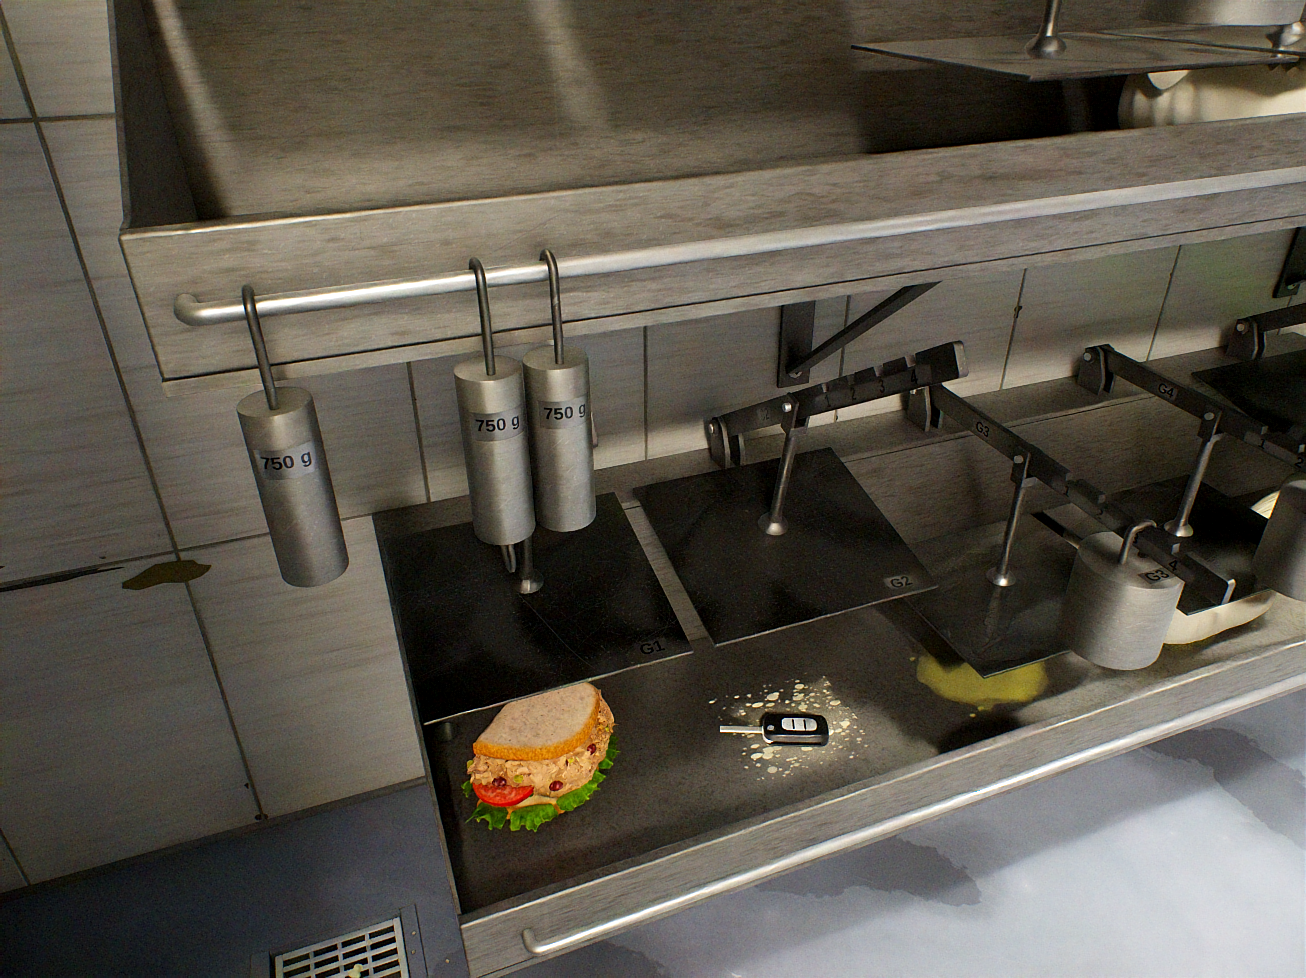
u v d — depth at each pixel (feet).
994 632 3.113
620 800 2.929
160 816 3.420
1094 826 3.593
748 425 3.110
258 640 3.213
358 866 3.450
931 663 3.456
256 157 2.257
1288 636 3.560
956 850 3.501
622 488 3.243
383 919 3.272
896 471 3.548
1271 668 3.192
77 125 2.320
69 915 3.281
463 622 2.719
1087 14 2.891
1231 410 3.307
